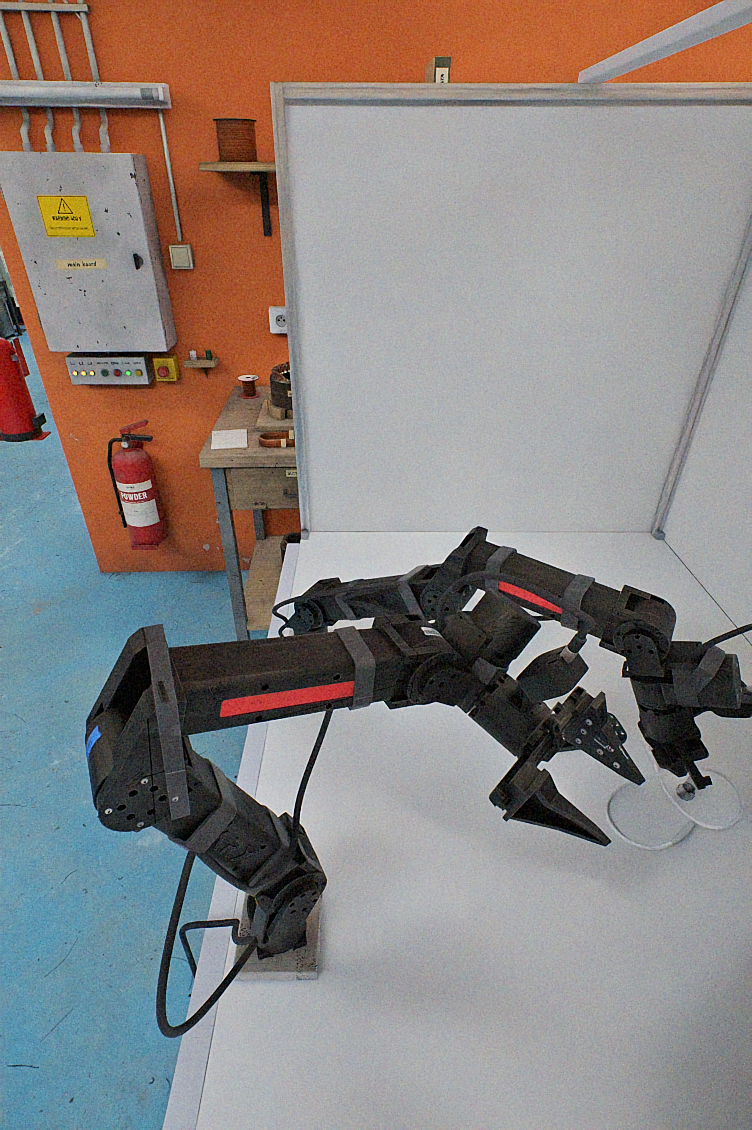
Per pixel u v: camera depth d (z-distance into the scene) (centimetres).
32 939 139.6
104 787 39.2
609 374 122.4
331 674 45.6
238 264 201.0
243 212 192.7
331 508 139.6
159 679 39.0
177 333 212.6
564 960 64.9
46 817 165.9
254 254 199.5
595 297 114.2
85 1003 129.0
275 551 246.9
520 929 67.5
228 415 195.0
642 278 112.4
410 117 98.7
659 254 110.2
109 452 225.3
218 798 47.3
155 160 184.3
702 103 98.0
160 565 267.5
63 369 218.2
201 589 257.7
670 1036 59.4
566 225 107.5
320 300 114.2
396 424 128.1
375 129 99.5
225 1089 55.8
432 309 115.2
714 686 65.5
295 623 98.6
